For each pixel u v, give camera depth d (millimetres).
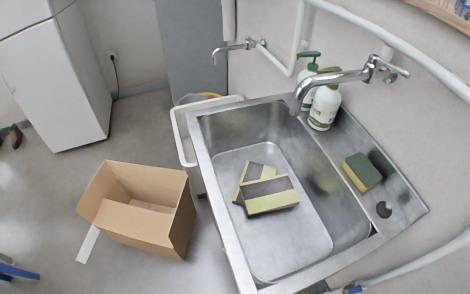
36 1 803
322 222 613
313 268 372
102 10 1467
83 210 915
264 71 1058
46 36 971
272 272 527
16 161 1577
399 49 321
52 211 1276
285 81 889
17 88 1091
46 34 963
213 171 529
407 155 411
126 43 1759
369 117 506
